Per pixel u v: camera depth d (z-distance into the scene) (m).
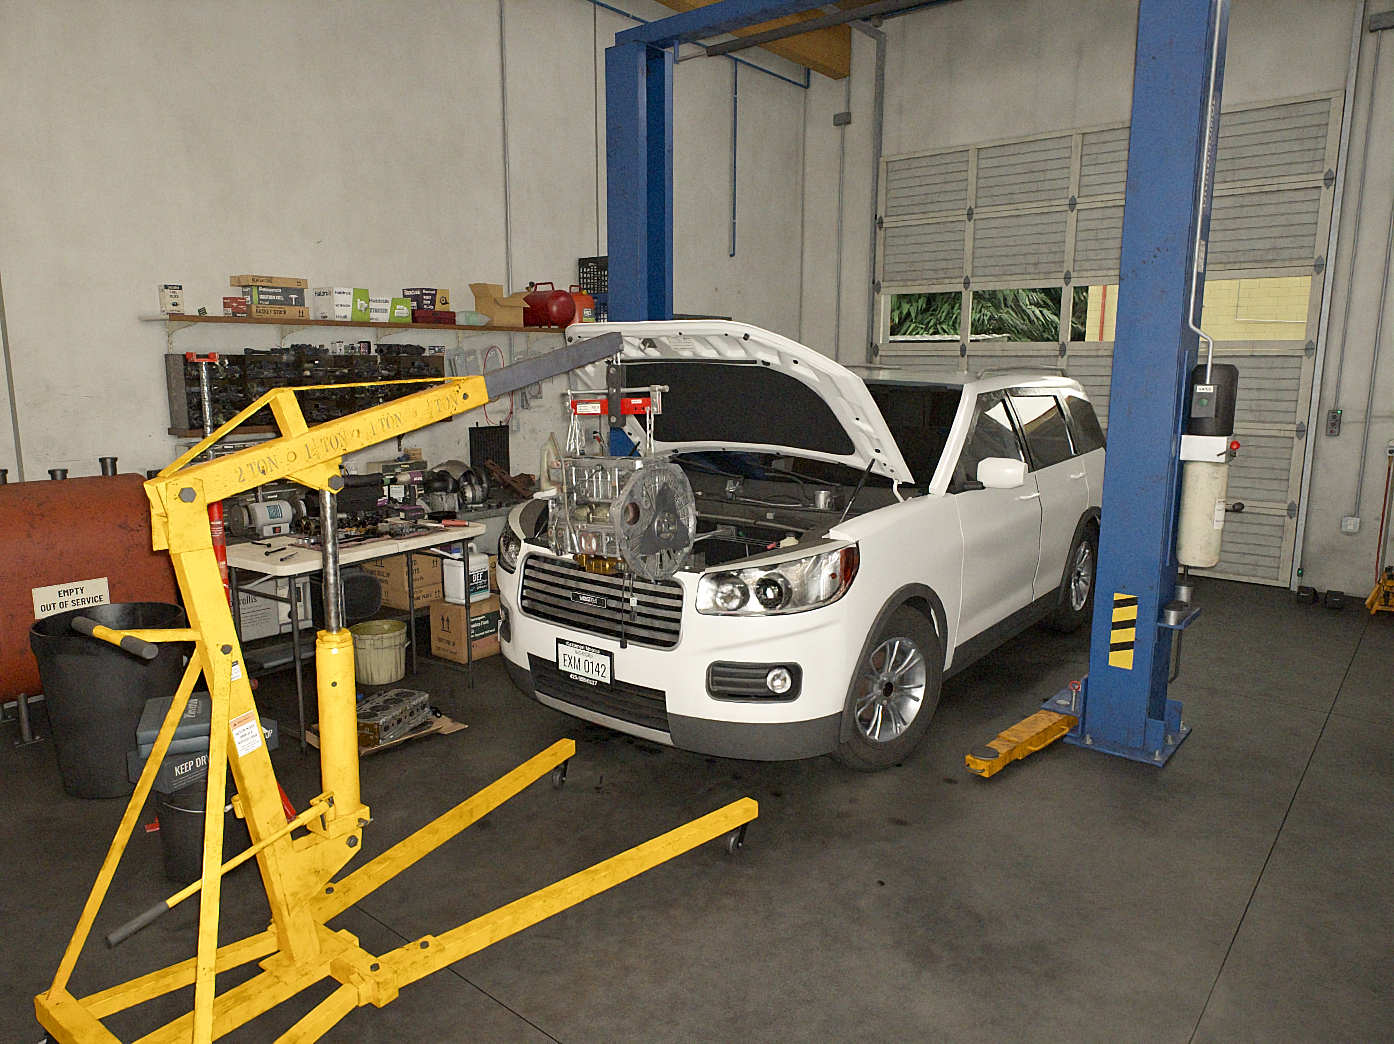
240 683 2.249
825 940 2.881
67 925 2.943
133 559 4.478
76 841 3.453
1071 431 5.931
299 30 5.525
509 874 3.242
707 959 2.787
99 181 4.823
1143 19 3.883
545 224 7.111
